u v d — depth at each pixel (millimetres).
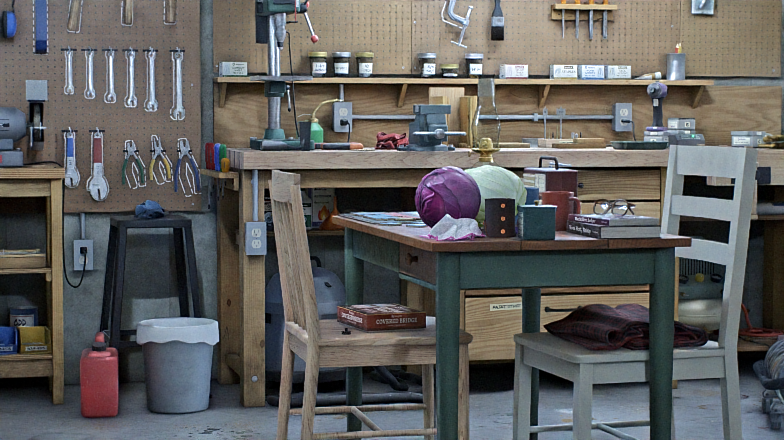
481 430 5469
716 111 6961
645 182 6226
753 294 7079
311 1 6498
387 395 5957
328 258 6603
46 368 5946
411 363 4359
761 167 6233
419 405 4759
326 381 6146
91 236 6364
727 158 4241
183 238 6453
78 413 5773
